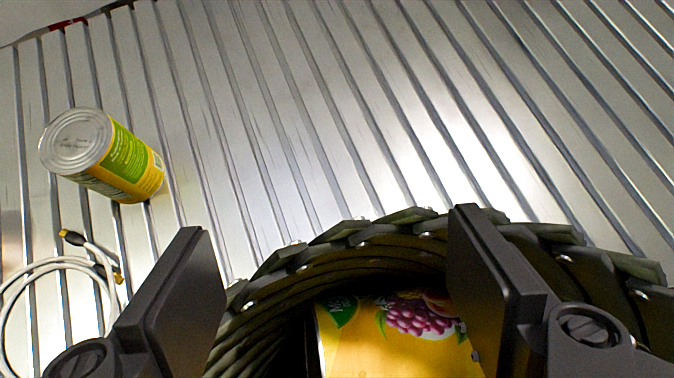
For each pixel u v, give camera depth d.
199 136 0.467
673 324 0.124
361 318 0.189
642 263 0.119
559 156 0.412
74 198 0.453
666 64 0.438
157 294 0.081
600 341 0.062
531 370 0.070
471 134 0.431
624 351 0.060
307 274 0.155
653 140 0.408
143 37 0.536
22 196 0.463
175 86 0.504
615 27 0.464
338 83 0.475
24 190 0.469
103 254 0.411
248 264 0.403
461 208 0.100
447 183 0.413
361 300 0.203
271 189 0.445
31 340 0.399
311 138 0.464
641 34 0.456
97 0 0.555
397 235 0.138
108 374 0.065
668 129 0.411
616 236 0.376
